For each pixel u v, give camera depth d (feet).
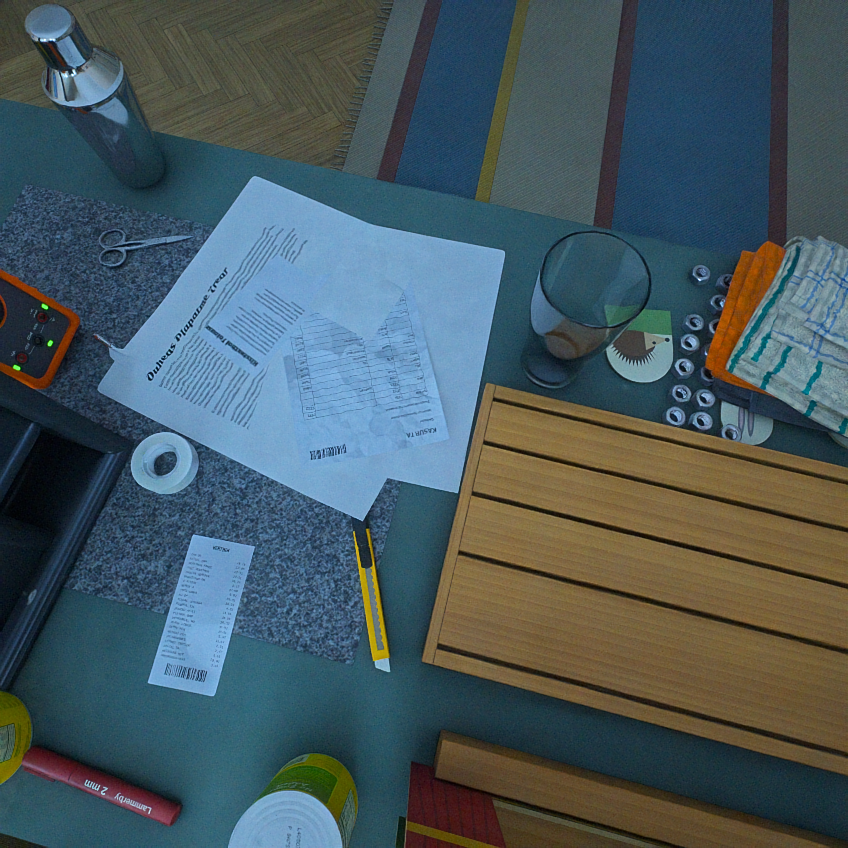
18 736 1.515
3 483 1.411
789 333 1.780
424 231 2.086
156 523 1.747
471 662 1.555
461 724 1.591
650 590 1.619
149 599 1.679
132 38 5.673
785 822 1.529
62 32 1.581
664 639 1.580
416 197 2.132
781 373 1.756
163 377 1.885
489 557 1.644
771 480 1.722
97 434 1.622
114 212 2.090
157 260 2.030
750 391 1.855
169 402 1.864
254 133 5.330
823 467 1.737
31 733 1.564
